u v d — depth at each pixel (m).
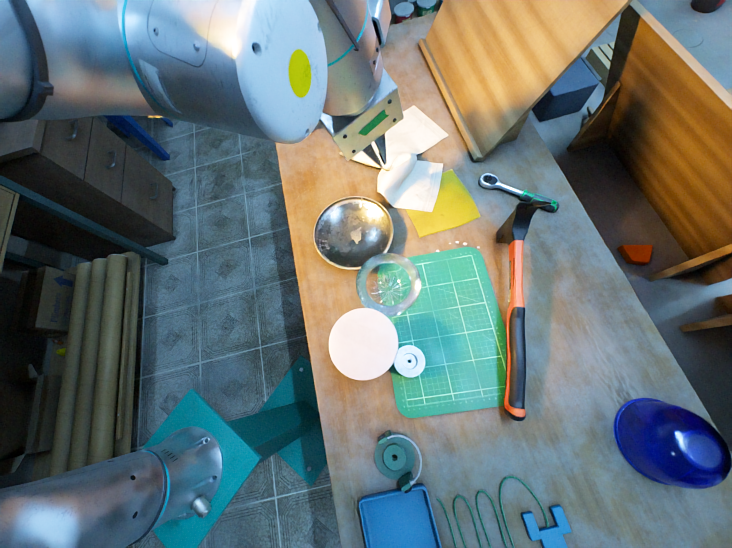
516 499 0.430
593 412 0.454
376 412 0.493
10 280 1.346
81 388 1.222
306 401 1.314
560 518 0.410
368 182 0.653
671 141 0.467
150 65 0.204
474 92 0.629
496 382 0.483
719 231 0.454
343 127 0.370
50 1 0.156
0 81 0.153
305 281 0.591
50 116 0.189
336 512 0.452
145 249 1.527
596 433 0.445
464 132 0.643
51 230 1.425
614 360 0.474
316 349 0.541
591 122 0.602
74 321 1.337
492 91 0.587
